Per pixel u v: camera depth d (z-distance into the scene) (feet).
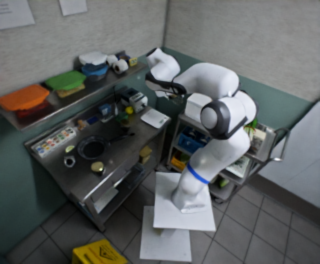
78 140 3.993
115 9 3.641
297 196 5.684
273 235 5.578
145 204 5.890
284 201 6.118
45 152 3.585
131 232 5.282
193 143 5.159
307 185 5.259
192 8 4.557
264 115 5.010
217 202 6.110
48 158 3.605
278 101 4.585
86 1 3.098
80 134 4.119
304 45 3.679
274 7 3.625
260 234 5.564
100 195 3.624
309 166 4.897
